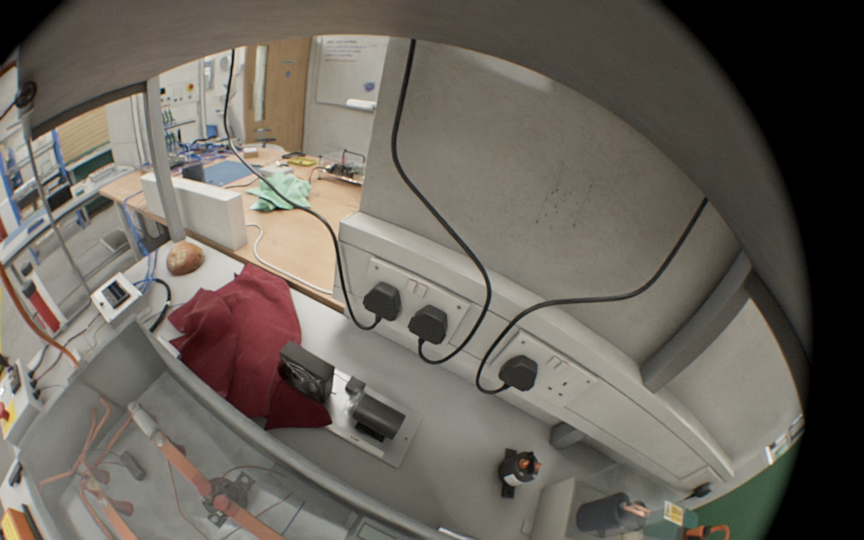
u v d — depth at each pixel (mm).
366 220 357
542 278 299
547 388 337
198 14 61
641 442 288
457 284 323
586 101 134
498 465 397
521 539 313
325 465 369
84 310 453
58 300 1067
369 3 76
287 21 113
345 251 378
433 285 337
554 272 285
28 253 1637
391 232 345
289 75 2187
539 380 336
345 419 416
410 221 348
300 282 602
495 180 254
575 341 277
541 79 146
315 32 154
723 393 161
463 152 250
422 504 348
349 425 411
